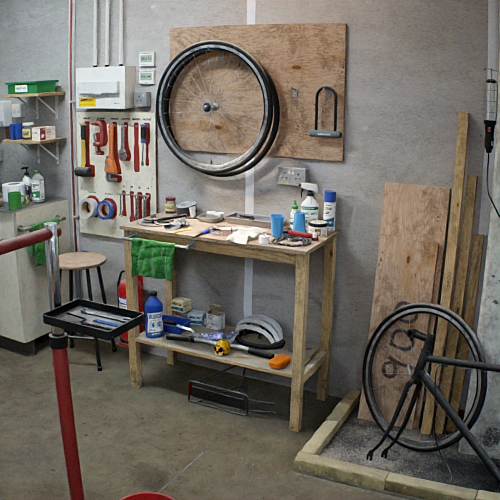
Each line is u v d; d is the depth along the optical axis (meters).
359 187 3.090
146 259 3.132
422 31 2.777
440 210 2.894
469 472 2.606
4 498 2.423
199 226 3.239
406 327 2.980
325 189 3.174
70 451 2.154
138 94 3.504
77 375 3.596
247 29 3.156
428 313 2.811
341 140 3.063
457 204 2.797
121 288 3.703
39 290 3.827
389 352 2.976
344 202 3.143
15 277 3.663
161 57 3.440
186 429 3.061
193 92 3.378
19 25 3.876
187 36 3.321
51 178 4.002
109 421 3.110
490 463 2.467
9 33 3.931
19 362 3.727
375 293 3.041
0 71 4.034
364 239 3.136
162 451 2.862
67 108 3.822
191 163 3.347
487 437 2.693
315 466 2.670
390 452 2.804
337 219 3.179
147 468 2.722
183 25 3.335
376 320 3.046
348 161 3.087
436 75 2.796
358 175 3.079
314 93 3.073
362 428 3.021
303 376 3.004
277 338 3.270
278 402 3.340
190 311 3.715
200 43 3.171
